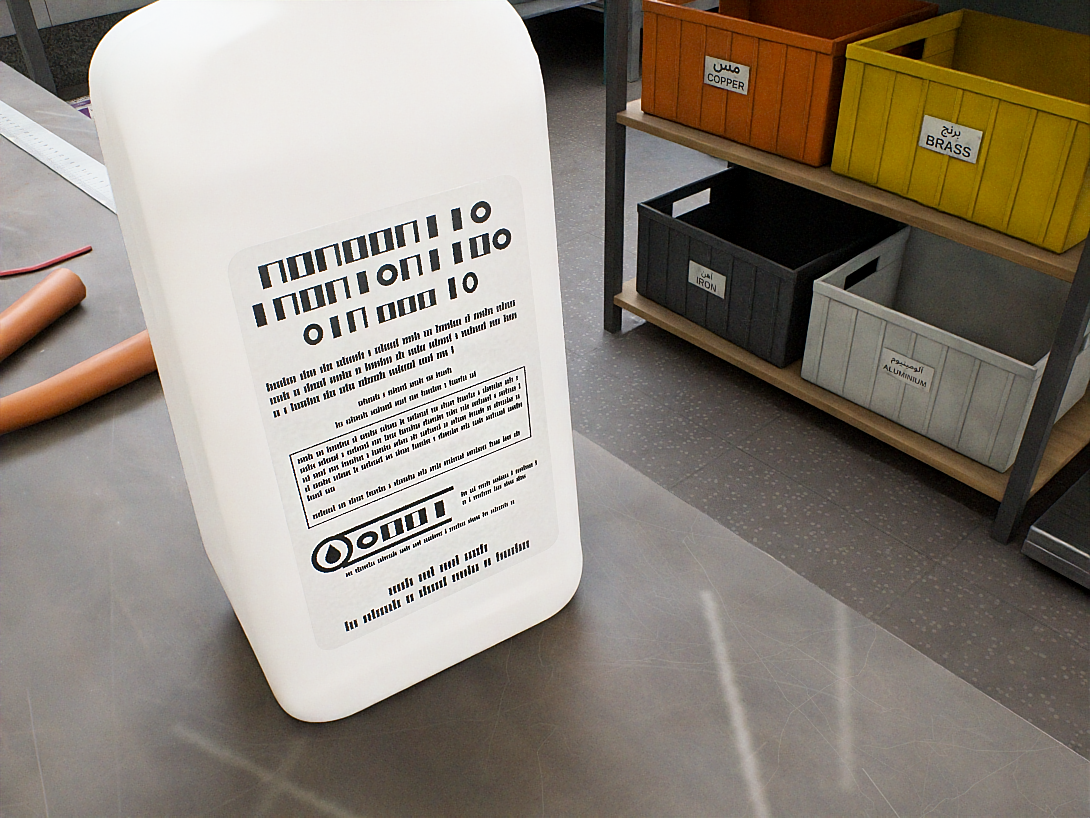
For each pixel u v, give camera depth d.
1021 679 1.321
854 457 1.714
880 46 1.464
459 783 0.256
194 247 0.192
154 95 0.181
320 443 0.227
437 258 0.222
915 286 1.838
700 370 1.945
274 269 0.202
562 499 0.279
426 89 0.204
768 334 1.767
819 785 0.252
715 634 0.294
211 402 0.212
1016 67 1.538
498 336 0.241
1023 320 1.706
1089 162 1.225
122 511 0.346
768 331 1.764
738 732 0.266
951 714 0.268
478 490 0.260
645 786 0.253
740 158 1.612
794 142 1.562
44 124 0.678
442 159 0.212
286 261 0.203
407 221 0.214
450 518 0.259
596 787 0.254
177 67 0.181
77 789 0.256
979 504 1.606
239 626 0.301
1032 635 1.381
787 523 1.584
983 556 1.510
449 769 0.259
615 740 0.265
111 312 0.461
